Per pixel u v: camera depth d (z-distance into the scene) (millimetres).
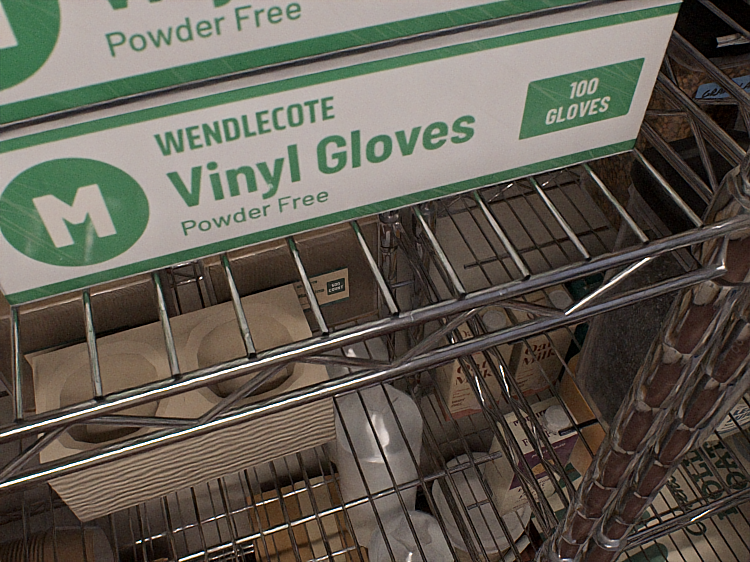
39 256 223
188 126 207
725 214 274
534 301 1025
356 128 228
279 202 240
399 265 950
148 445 238
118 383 581
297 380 542
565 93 247
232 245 248
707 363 387
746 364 371
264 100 209
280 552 1095
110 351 565
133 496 553
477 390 713
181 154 213
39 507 1095
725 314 313
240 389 236
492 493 1015
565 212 987
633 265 262
